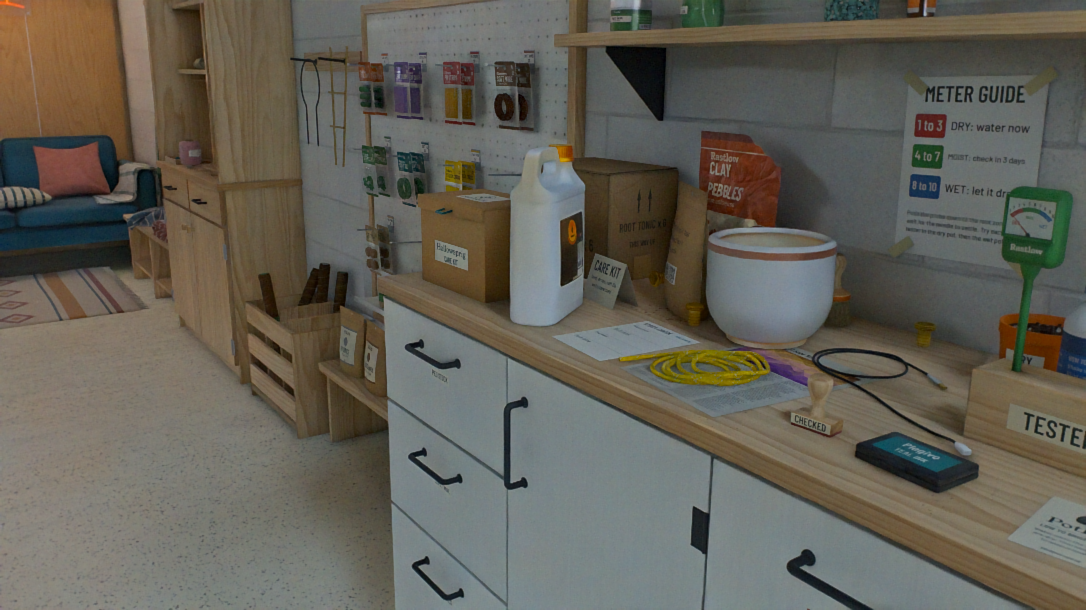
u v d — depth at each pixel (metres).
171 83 4.311
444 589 1.753
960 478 0.910
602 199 1.719
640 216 1.765
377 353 2.779
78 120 6.291
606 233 1.724
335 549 2.481
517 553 1.491
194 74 4.363
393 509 1.913
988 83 1.293
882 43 1.429
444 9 2.506
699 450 1.085
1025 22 1.062
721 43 1.529
